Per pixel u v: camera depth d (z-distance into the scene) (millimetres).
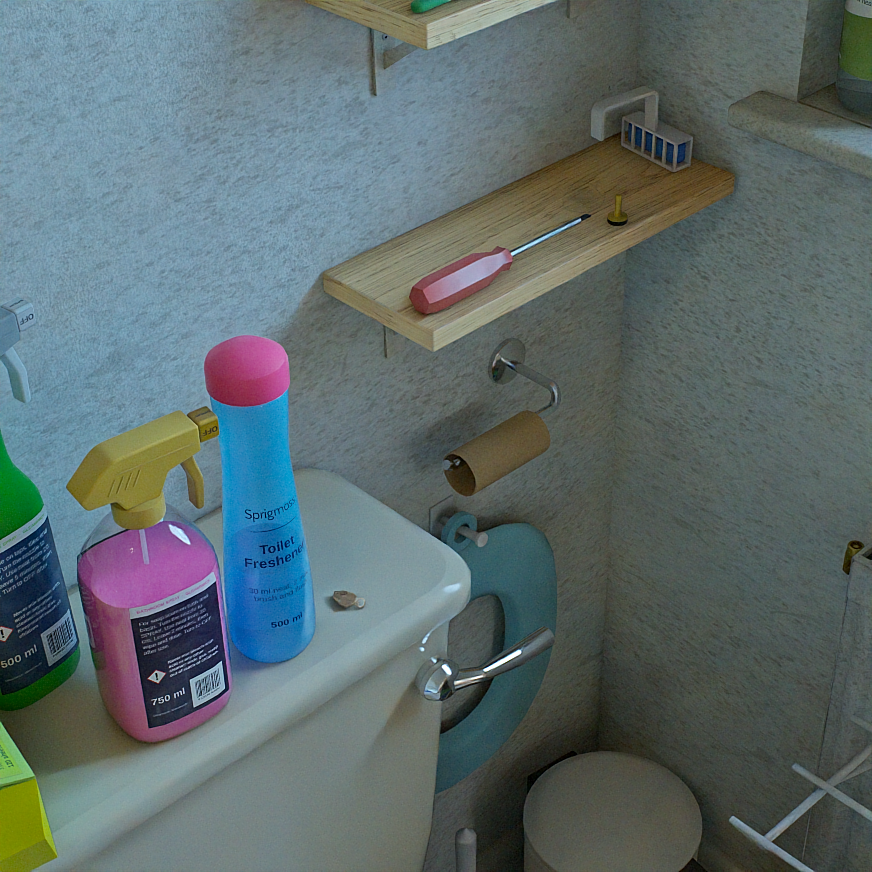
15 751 1043
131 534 1137
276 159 1267
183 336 1276
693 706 1888
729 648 1797
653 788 1843
